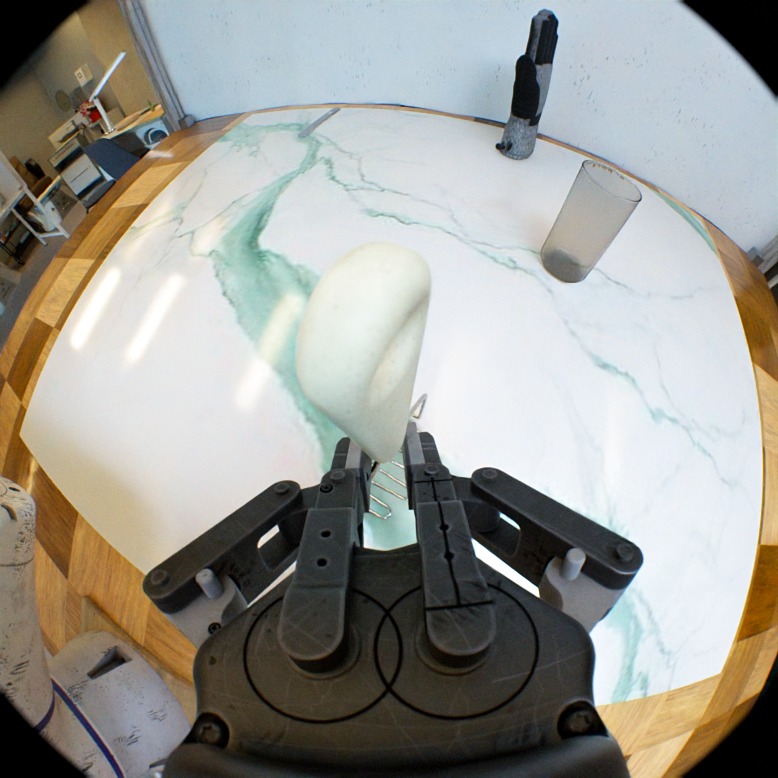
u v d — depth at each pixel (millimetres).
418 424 272
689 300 320
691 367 281
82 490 251
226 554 67
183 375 298
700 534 209
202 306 330
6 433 281
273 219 378
